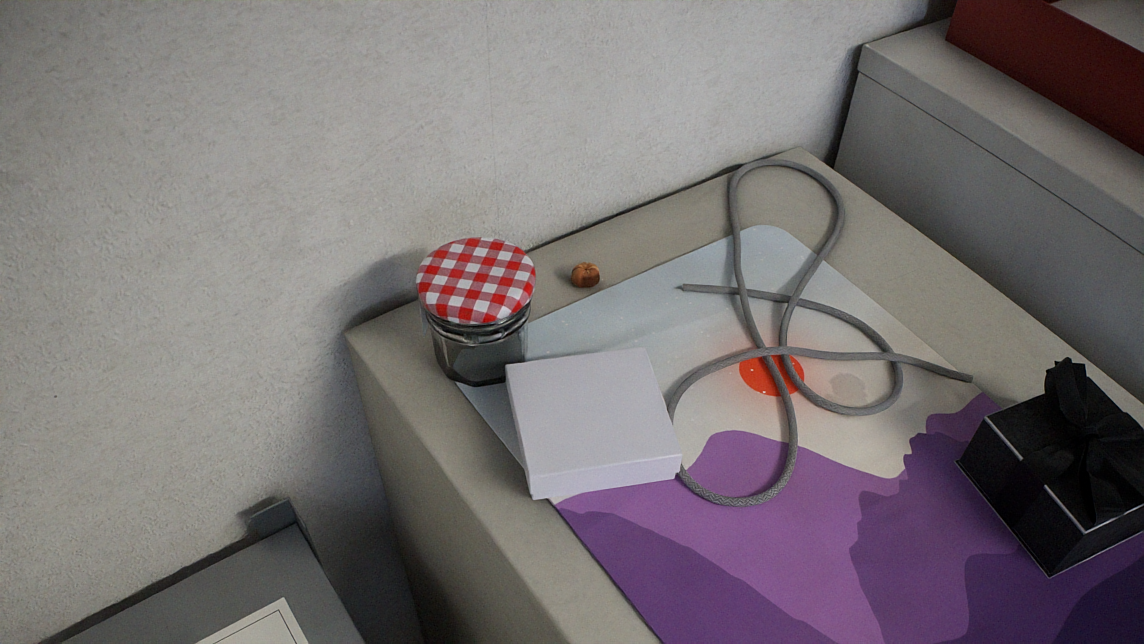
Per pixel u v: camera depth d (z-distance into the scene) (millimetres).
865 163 749
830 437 538
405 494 681
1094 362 638
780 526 501
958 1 661
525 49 537
